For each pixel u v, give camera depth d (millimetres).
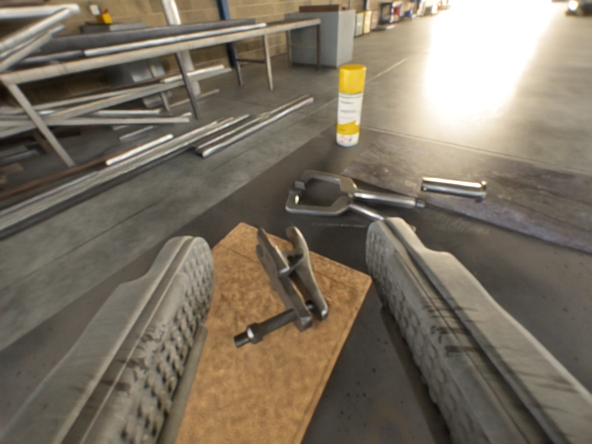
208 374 306
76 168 2182
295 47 5026
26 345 348
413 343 67
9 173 2293
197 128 2837
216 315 362
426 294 58
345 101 666
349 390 290
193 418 274
